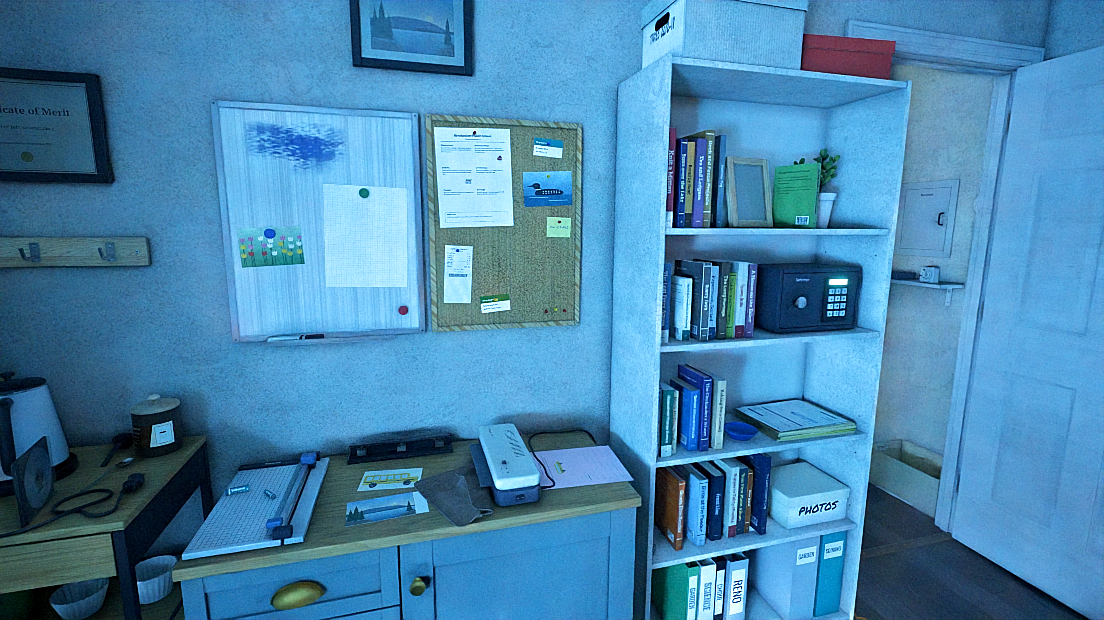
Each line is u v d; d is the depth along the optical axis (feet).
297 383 4.668
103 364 4.221
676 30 4.247
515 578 3.956
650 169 4.443
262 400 4.606
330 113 4.363
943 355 8.808
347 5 4.323
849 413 5.603
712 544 5.177
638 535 4.973
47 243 3.952
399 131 4.551
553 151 4.965
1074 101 5.945
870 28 5.762
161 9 3.972
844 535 5.603
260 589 3.424
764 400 6.104
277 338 4.413
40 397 3.608
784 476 5.841
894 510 8.289
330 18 4.302
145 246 4.136
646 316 4.626
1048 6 6.517
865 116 5.269
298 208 4.417
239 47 4.153
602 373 5.526
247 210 4.311
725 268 4.685
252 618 3.414
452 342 5.013
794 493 5.471
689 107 5.260
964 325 7.370
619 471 4.523
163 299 4.271
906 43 5.942
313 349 4.662
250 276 4.393
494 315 5.051
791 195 4.966
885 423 9.942
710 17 4.180
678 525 5.029
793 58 4.455
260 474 4.327
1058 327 6.183
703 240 5.542
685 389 4.941
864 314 5.370
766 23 4.332
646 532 4.796
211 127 4.182
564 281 5.203
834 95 5.133
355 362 4.784
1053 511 6.294
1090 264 5.861
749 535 5.331
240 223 4.311
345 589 3.590
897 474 8.646
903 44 5.942
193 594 3.286
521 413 5.332
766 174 5.048
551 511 3.893
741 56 4.313
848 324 5.313
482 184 4.823
